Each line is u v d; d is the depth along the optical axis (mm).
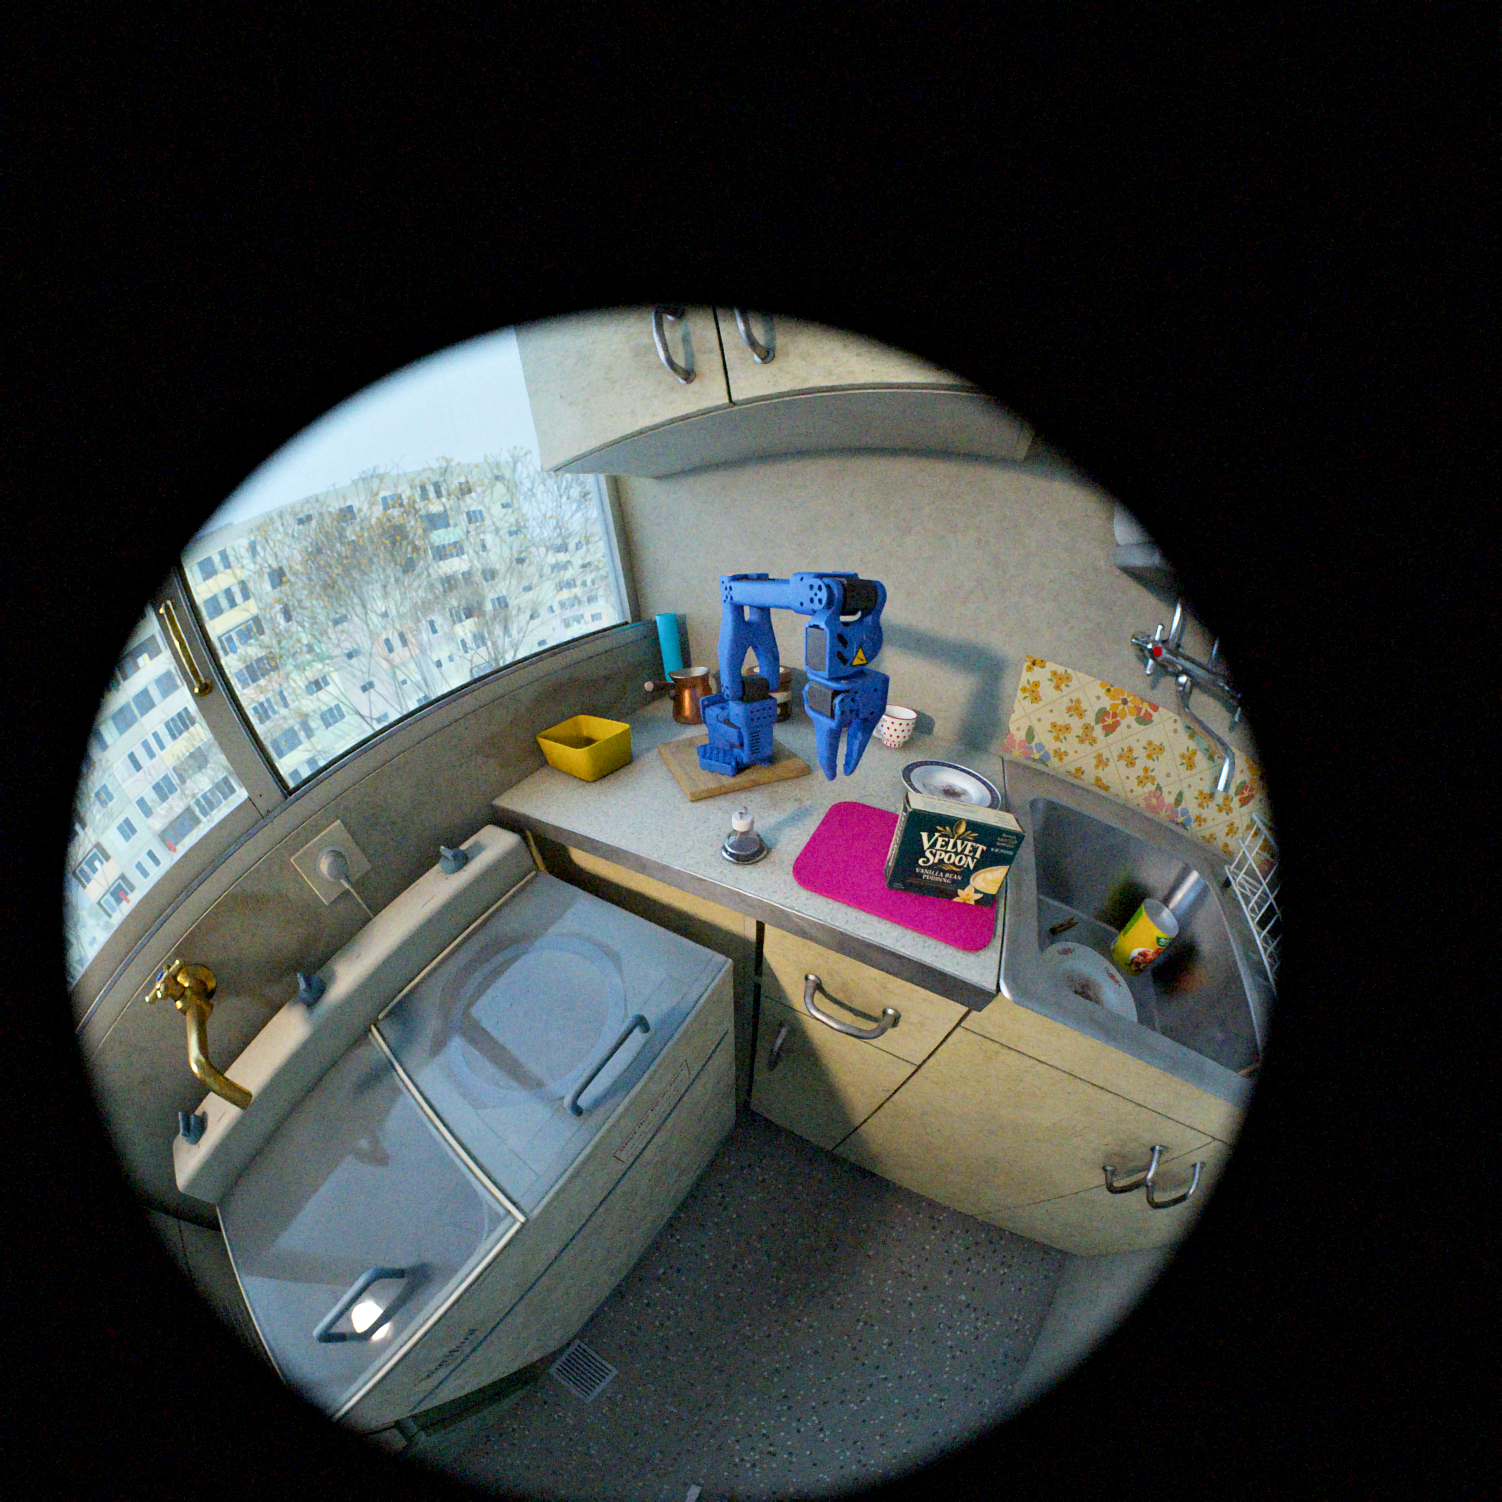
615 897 629
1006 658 422
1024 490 231
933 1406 384
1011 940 297
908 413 180
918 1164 606
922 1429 347
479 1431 381
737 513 492
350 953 421
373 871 478
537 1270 314
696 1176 817
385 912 465
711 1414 488
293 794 388
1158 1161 207
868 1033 377
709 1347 612
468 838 594
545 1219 288
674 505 528
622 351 185
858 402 181
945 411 153
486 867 506
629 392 233
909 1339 531
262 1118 303
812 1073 599
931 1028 366
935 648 486
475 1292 234
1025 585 329
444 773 518
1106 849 407
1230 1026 183
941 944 309
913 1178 667
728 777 511
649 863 446
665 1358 601
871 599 228
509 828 654
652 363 194
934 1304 574
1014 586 341
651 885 542
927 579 417
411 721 451
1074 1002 244
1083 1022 229
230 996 333
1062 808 431
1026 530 272
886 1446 341
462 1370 255
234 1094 235
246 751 290
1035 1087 312
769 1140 956
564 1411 500
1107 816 395
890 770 510
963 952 299
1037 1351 373
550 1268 340
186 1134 225
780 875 393
